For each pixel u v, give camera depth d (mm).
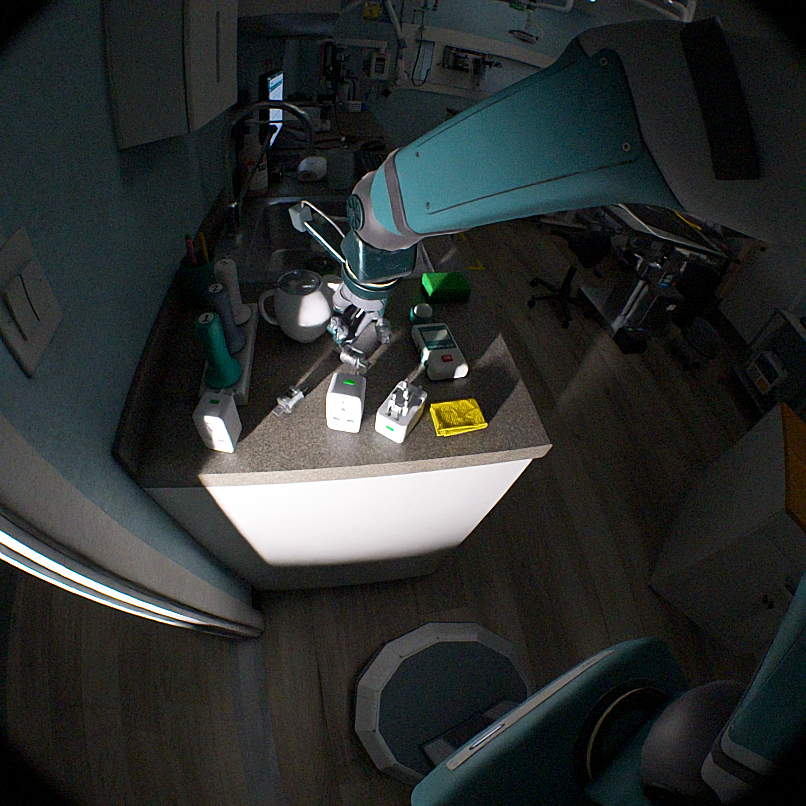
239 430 495
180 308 634
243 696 894
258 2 415
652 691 236
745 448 1149
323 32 1047
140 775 587
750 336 2313
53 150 216
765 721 65
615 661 266
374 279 343
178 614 507
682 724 137
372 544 821
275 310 572
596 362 2137
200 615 601
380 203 258
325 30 935
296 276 556
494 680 838
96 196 324
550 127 116
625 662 262
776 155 51
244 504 551
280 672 975
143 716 746
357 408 490
